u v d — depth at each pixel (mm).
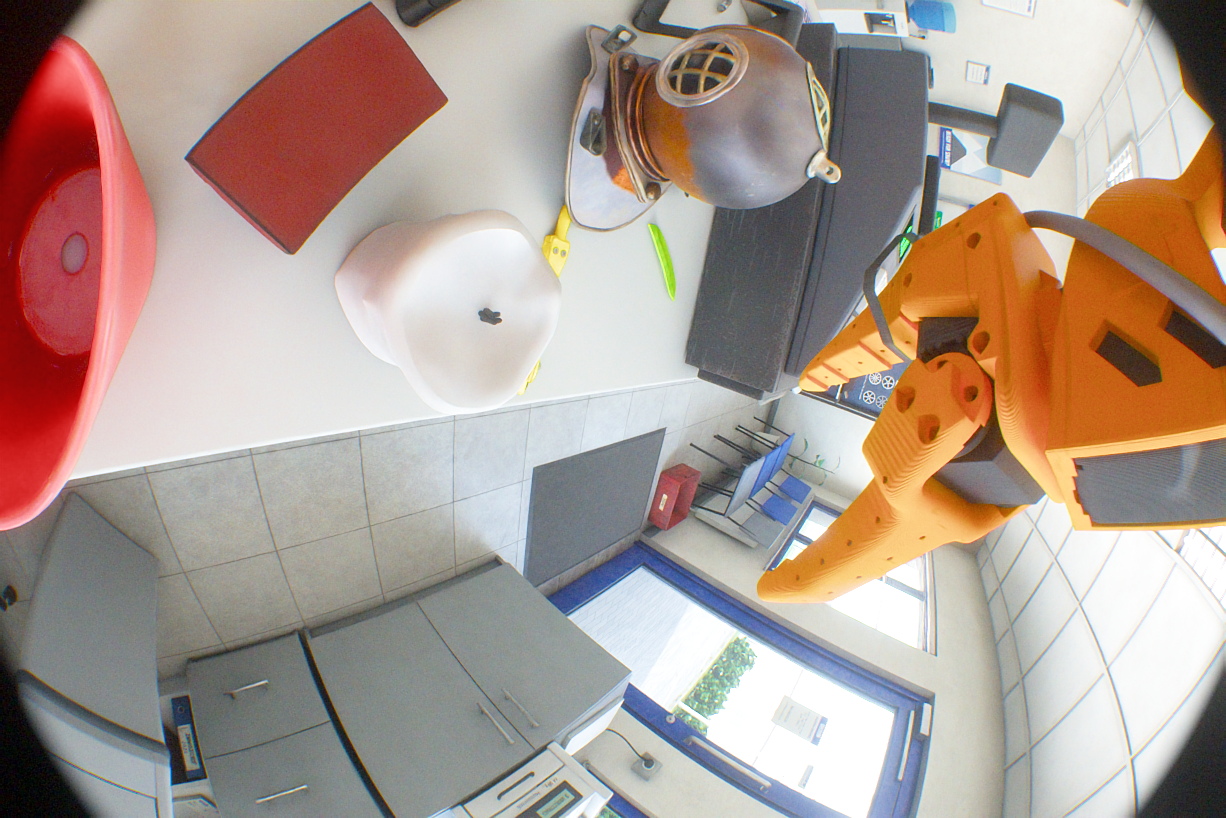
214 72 57
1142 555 519
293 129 69
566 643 1220
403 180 142
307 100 68
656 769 1065
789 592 92
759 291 322
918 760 1006
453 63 131
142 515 482
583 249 240
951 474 59
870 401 3505
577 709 971
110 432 67
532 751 804
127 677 196
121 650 223
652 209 276
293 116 67
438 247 104
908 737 1143
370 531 1100
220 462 671
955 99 2171
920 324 73
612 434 1985
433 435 1196
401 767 640
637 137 171
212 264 92
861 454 3617
